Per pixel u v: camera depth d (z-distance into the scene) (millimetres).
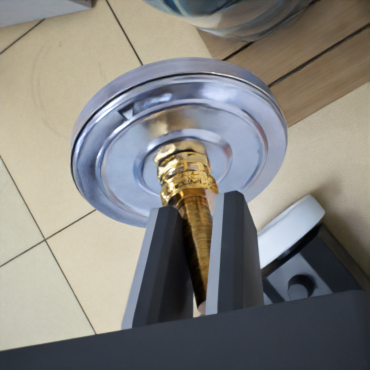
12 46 1335
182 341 113
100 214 1318
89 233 1335
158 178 193
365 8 979
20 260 1412
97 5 1248
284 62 1038
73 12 1270
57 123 1323
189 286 170
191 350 110
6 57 1344
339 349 99
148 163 193
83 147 185
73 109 1304
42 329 1419
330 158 1126
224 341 109
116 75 1256
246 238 158
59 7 1189
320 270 956
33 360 122
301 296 929
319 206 1041
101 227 1322
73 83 1294
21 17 1241
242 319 112
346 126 1107
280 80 1138
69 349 121
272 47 1041
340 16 995
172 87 172
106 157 190
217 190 187
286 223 984
